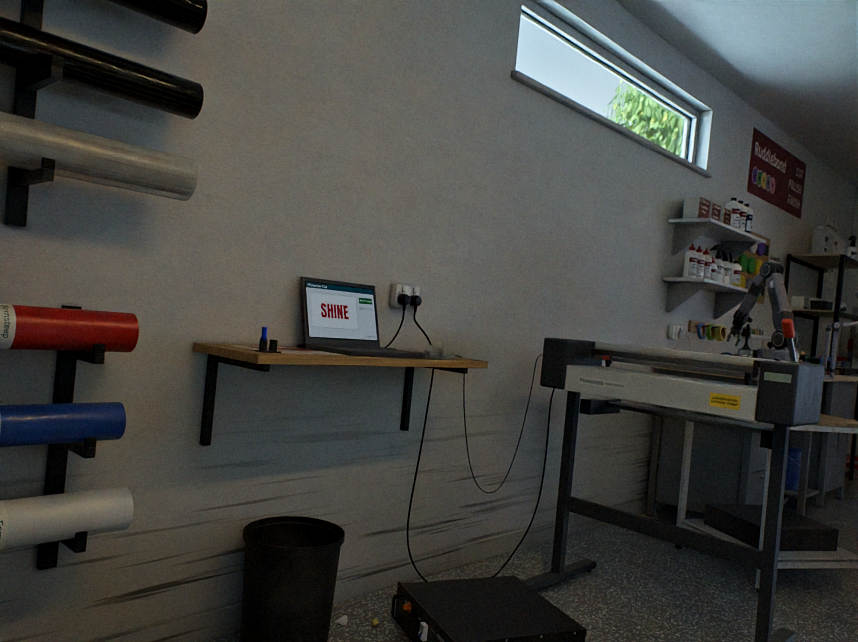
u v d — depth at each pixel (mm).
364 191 2462
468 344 2928
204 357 2070
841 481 5117
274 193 2201
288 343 2279
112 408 1742
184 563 2075
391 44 2503
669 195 4136
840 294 5347
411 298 2602
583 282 3534
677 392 2467
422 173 2661
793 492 4643
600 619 2579
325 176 2337
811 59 4060
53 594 1821
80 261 1805
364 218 2471
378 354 2165
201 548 2111
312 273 2328
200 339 2057
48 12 1714
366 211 2476
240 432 2176
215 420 2112
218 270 2082
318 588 2025
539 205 3216
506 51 2964
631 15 3670
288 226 2247
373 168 2484
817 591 3125
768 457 3022
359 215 2454
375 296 2496
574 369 2755
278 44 2173
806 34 3750
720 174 4633
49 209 1745
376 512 2619
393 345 2618
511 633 2085
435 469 2837
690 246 4392
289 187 2239
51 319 1616
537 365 3299
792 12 3522
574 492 3619
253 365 1907
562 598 2742
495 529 3156
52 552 1787
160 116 1926
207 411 2063
